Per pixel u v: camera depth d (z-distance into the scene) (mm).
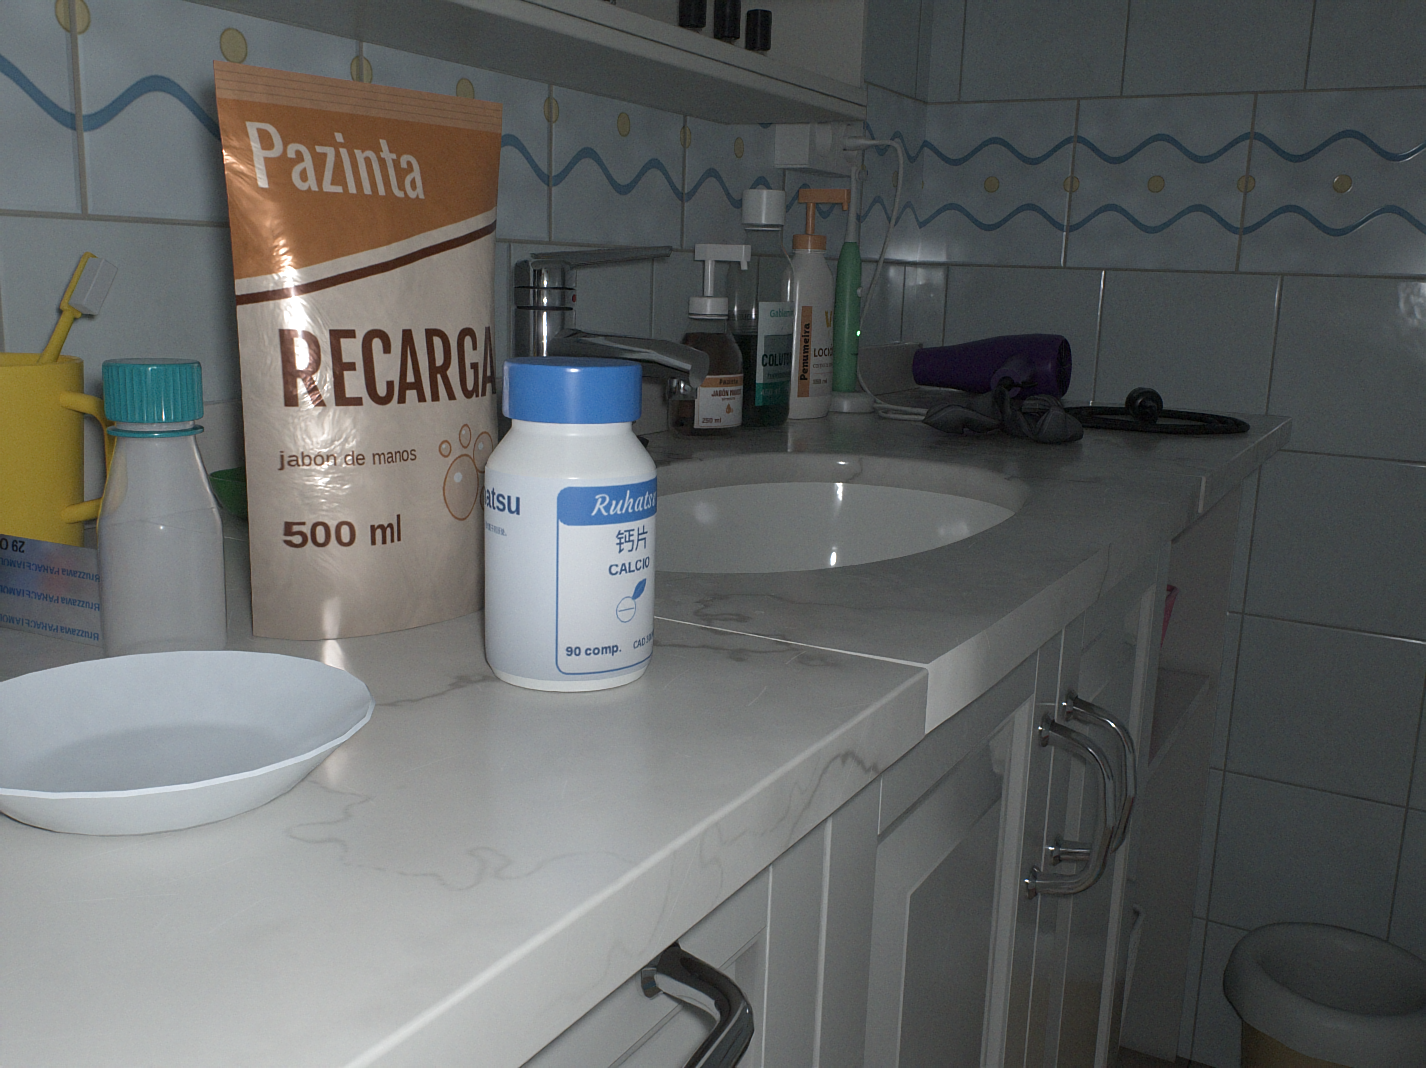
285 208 471
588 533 434
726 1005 353
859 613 565
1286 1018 1376
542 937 286
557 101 1002
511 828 338
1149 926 1659
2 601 500
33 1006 252
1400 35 1389
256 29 753
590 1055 358
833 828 492
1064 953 901
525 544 436
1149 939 1662
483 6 706
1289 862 1580
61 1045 240
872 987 574
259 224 468
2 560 498
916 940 603
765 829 379
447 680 456
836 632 533
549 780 371
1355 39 1410
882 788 534
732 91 994
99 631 479
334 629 500
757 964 452
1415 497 1451
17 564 495
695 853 343
